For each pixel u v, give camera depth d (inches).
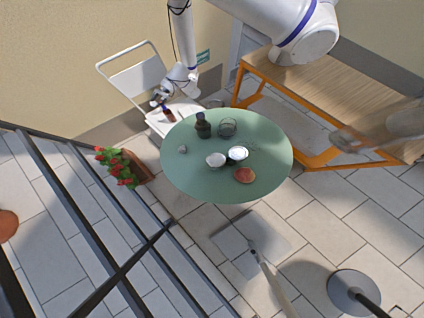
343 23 45.77
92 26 22.96
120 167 39.59
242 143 22.68
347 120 25.45
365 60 48.35
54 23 20.59
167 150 22.80
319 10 17.33
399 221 44.26
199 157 22.28
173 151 22.72
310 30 18.42
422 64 40.63
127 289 20.26
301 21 17.67
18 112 28.06
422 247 42.13
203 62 42.20
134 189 44.91
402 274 40.48
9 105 26.29
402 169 48.65
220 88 59.71
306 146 42.05
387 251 42.16
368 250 42.40
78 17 21.31
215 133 23.34
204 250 43.92
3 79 22.86
